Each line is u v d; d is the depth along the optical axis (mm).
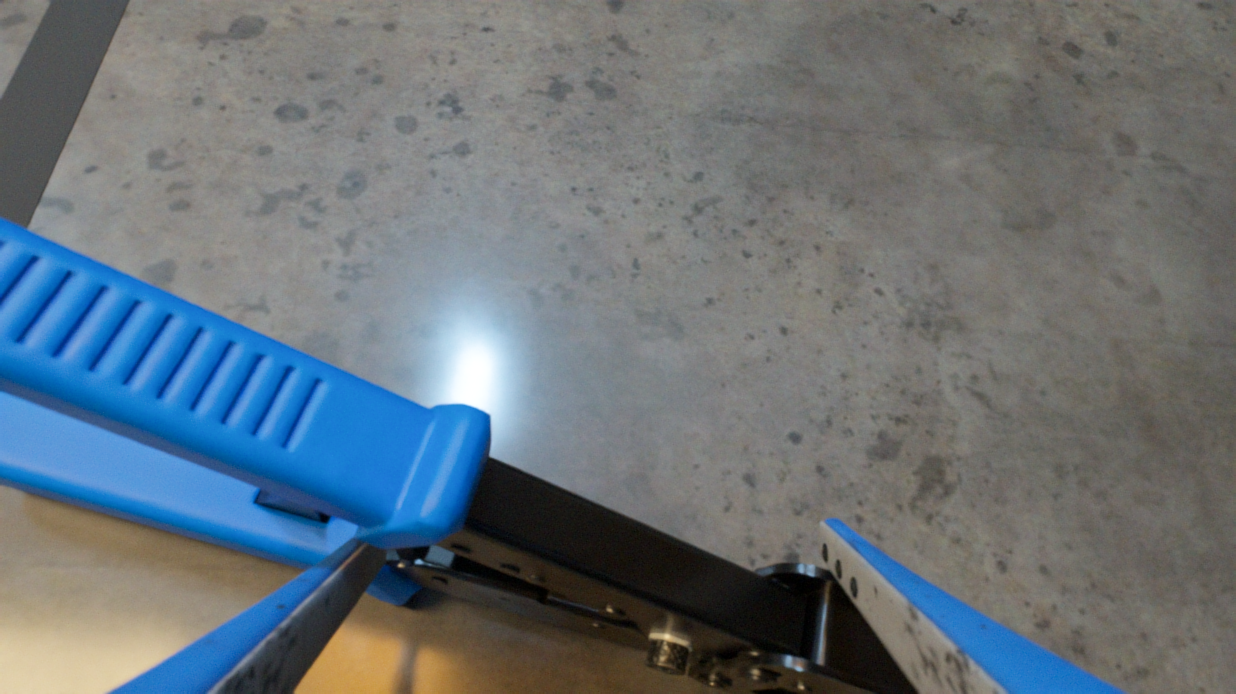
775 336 250
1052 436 247
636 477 221
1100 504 238
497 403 226
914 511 228
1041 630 217
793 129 295
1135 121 323
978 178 296
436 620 196
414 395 224
